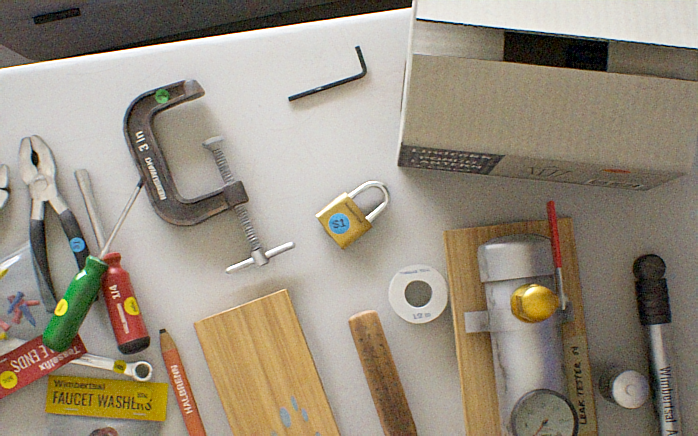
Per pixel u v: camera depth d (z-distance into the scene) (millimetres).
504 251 955
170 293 1036
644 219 1036
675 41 855
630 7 875
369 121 1045
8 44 1601
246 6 1662
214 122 1047
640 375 966
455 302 1015
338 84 1045
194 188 1043
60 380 1029
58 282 1038
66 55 1733
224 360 1013
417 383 1028
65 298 996
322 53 1050
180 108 1048
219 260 1038
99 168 1045
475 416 1007
